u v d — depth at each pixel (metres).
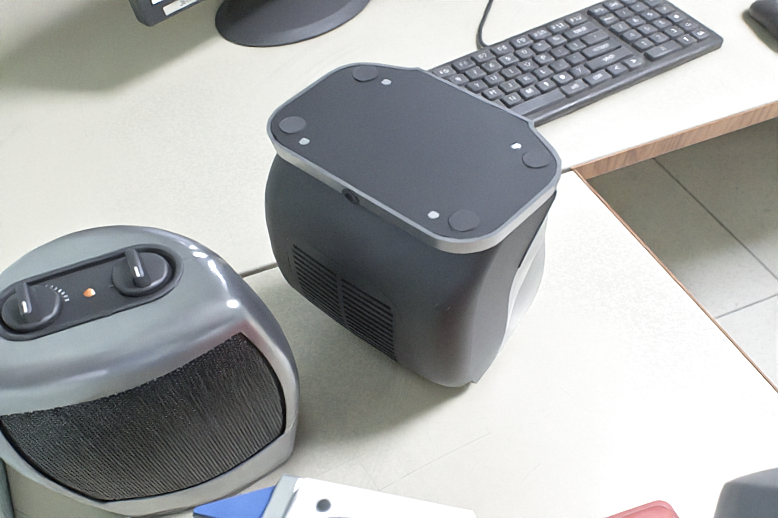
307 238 0.491
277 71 0.887
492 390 0.618
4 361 0.405
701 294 1.546
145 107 0.858
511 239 0.435
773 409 0.597
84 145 0.824
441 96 0.474
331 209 0.469
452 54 0.891
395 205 0.424
